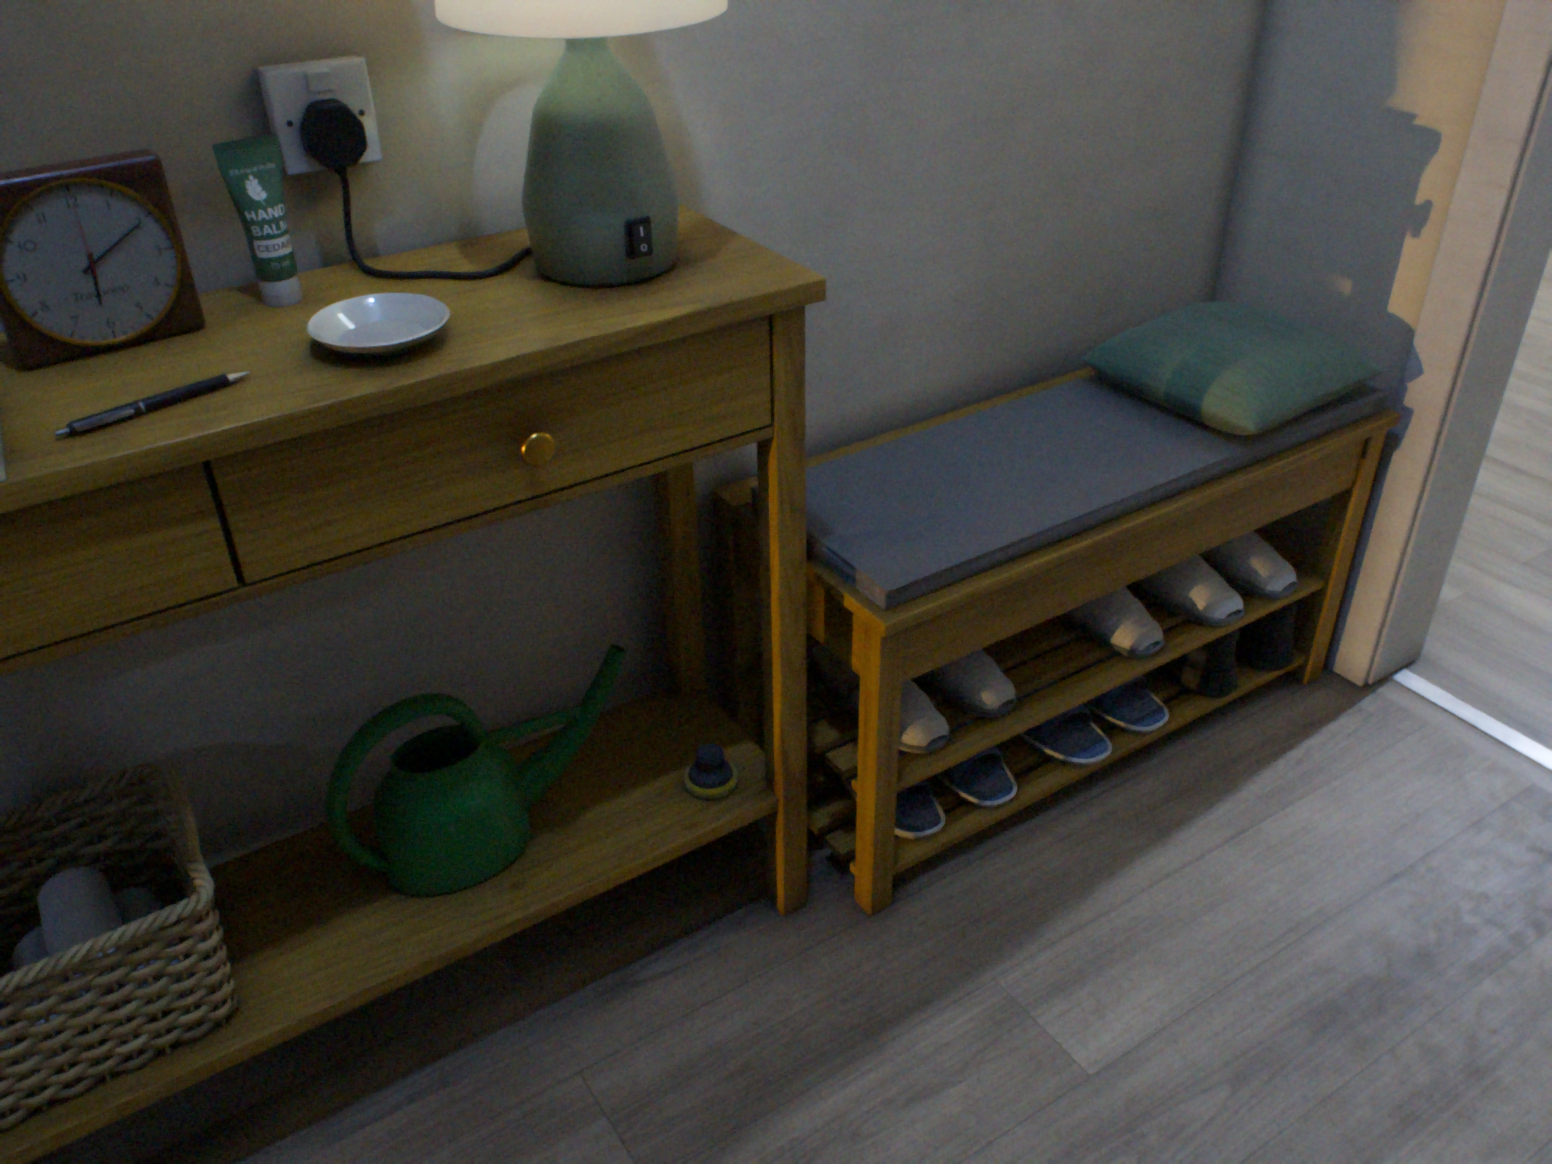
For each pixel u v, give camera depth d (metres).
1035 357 1.808
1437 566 1.890
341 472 1.004
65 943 1.173
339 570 1.043
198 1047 1.218
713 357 1.149
